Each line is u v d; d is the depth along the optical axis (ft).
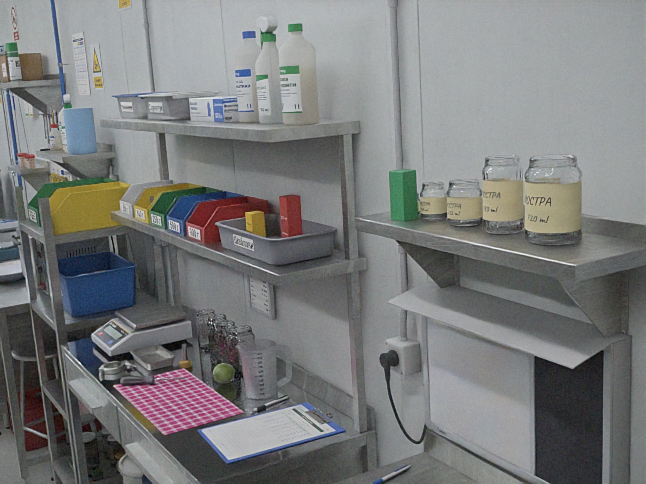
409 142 6.120
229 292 9.494
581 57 4.632
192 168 9.864
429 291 5.817
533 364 5.097
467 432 5.791
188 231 8.042
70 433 10.833
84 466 10.295
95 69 12.556
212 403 7.893
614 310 4.631
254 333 9.074
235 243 7.258
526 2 4.918
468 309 5.387
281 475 6.788
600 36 4.499
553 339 4.736
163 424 7.485
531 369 5.118
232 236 7.284
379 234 5.467
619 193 4.556
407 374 6.378
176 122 7.987
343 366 7.497
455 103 5.609
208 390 8.228
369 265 6.855
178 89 9.848
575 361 4.455
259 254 6.882
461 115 5.576
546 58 4.853
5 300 12.238
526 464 5.312
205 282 10.087
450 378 5.861
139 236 12.040
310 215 7.578
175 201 8.652
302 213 7.703
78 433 10.193
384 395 6.975
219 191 8.885
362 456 7.193
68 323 10.621
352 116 6.720
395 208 5.467
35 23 15.393
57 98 14.381
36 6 15.124
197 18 9.048
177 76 9.810
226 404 7.852
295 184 7.730
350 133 6.552
